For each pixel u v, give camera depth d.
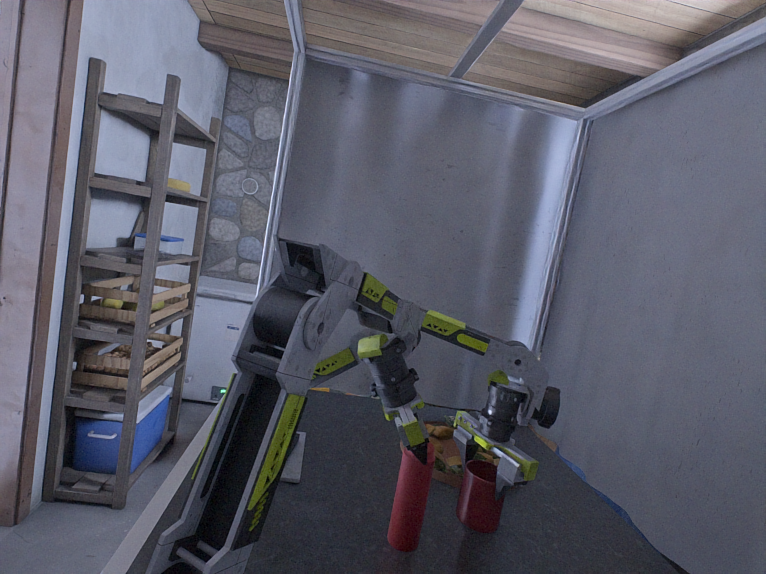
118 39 1.774
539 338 1.321
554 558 0.722
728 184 0.792
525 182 1.307
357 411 1.194
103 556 1.571
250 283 3.471
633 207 1.048
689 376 0.800
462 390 1.363
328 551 0.643
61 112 1.490
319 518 0.714
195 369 2.908
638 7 1.731
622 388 0.970
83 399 1.752
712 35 1.813
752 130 0.762
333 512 0.736
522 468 0.699
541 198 1.315
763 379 0.686
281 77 3.288
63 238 1.639
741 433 0.704
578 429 1.109
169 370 2.177
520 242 1.325
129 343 1.742
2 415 1.574
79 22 1.503
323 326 0.400
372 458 0.947
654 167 1.001
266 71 3.218
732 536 0.695
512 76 2.553
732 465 0.710
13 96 1.453
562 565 0.708
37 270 1.526
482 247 1.316
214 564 0.330
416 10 1.832
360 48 2.552
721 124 0.840
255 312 0.391
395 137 1.249
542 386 0.715
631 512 0.896
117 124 1.876
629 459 0.930
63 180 1.563
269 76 3.306
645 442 0.895
